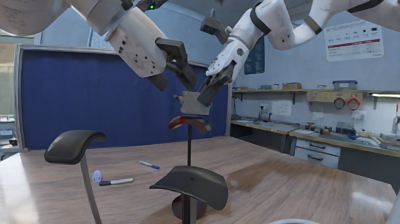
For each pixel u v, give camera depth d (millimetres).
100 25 138
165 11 1567
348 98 890
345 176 451
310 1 1150
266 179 533
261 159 756
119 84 797
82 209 263
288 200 379
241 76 2312
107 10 129
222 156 807
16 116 406
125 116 833
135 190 415
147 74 227
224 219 323
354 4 161
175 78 1024
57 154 87
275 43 309
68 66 586
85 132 126
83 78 658
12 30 67
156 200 383
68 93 604
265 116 1933
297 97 1516
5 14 53
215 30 298
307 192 403
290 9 1397
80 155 100
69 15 913
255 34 309
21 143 422
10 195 197
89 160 553
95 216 131
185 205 115
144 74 232
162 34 185
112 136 803
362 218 221
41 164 392
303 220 268
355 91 830
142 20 158
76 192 318
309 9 1227
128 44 168
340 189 372
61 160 86
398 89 617
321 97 1115
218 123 1309
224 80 276
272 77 1813
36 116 498
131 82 832
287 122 1585
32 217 176
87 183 128
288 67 1595
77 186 347
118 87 797
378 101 762
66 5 109
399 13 128
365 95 861
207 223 308
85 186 126
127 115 839
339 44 1026
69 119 619
